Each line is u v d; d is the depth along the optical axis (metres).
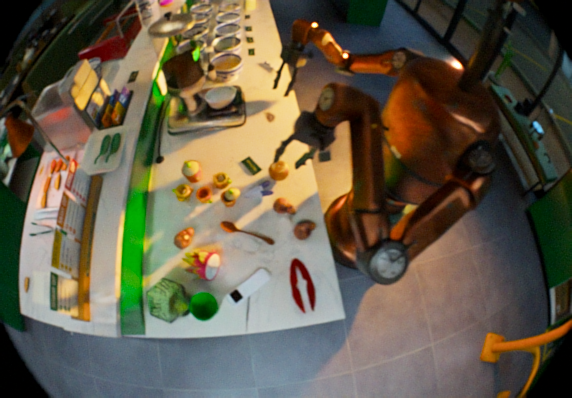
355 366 1.356
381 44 3.066
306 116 0.582
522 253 1.734
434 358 1.361
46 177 0.916
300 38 0.849
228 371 1.309
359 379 1.314
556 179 1.706
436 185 0.752
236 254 0.847
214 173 0.990
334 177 1.985
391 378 1.310
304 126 0.568
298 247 0.871
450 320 1.487
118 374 1.190
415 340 1.430
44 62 1.587
